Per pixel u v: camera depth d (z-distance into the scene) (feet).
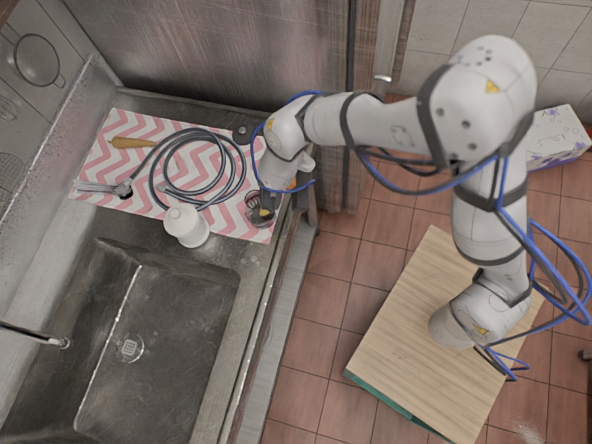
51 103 3.426
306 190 2.846
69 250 3.521
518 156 1.557
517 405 5.122
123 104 4.028
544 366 5.250
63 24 3.376
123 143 3.755
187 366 3.984
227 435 2.866
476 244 1.790
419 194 1.545
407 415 4.796
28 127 3.262
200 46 3.334
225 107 3.858
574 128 5.848
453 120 1.278
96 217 3.611
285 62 3.241
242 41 3.154
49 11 3.224
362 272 5.887
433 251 3.437
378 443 5.110
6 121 3.068
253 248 3.378
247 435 4.857
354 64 3.081
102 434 3.837
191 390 3.902
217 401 2.986
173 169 3.711
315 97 2.058
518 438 4.998
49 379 3.442
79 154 3.784
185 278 4.302
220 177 3.599
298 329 5.685
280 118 2.098
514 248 1.786
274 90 3.607
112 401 3.932
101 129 3.939
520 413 5.089
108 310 4.048
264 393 5.003
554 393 5.133
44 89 3.331
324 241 6.103
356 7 2.626
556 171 6.166
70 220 3.624
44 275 3.460
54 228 3.610
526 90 1.298
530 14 5.012
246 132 3.743
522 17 5.074
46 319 3.322
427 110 1.319
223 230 3.456
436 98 1.289
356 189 4.989
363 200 6.280
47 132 3.413
